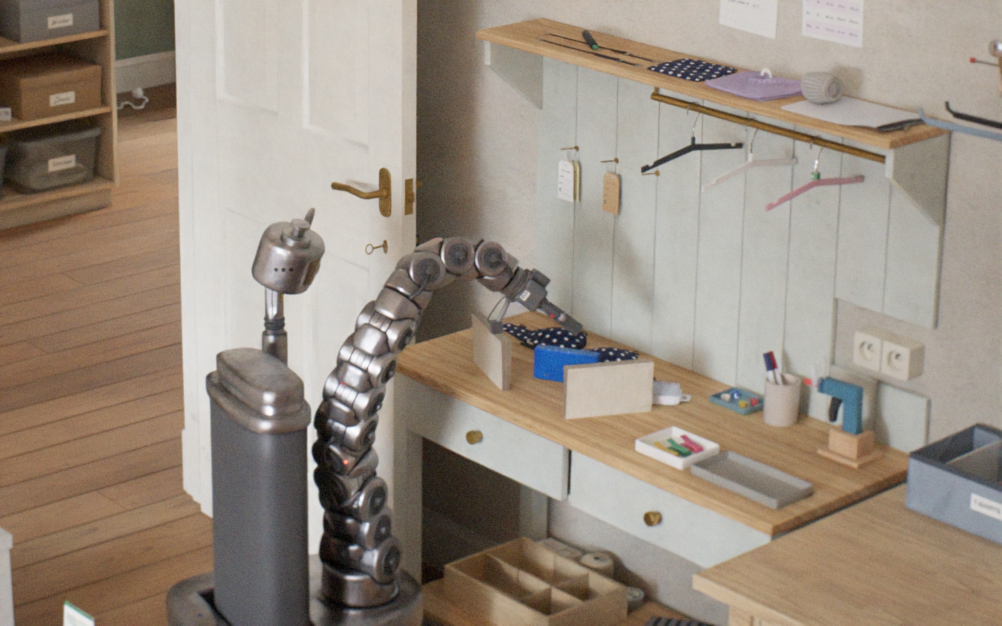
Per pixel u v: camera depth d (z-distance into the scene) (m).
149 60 10.040
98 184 8.312
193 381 5.831
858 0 4.274
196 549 5.633
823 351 4.444
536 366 4.702
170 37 10.104
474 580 4.870
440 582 5.024
